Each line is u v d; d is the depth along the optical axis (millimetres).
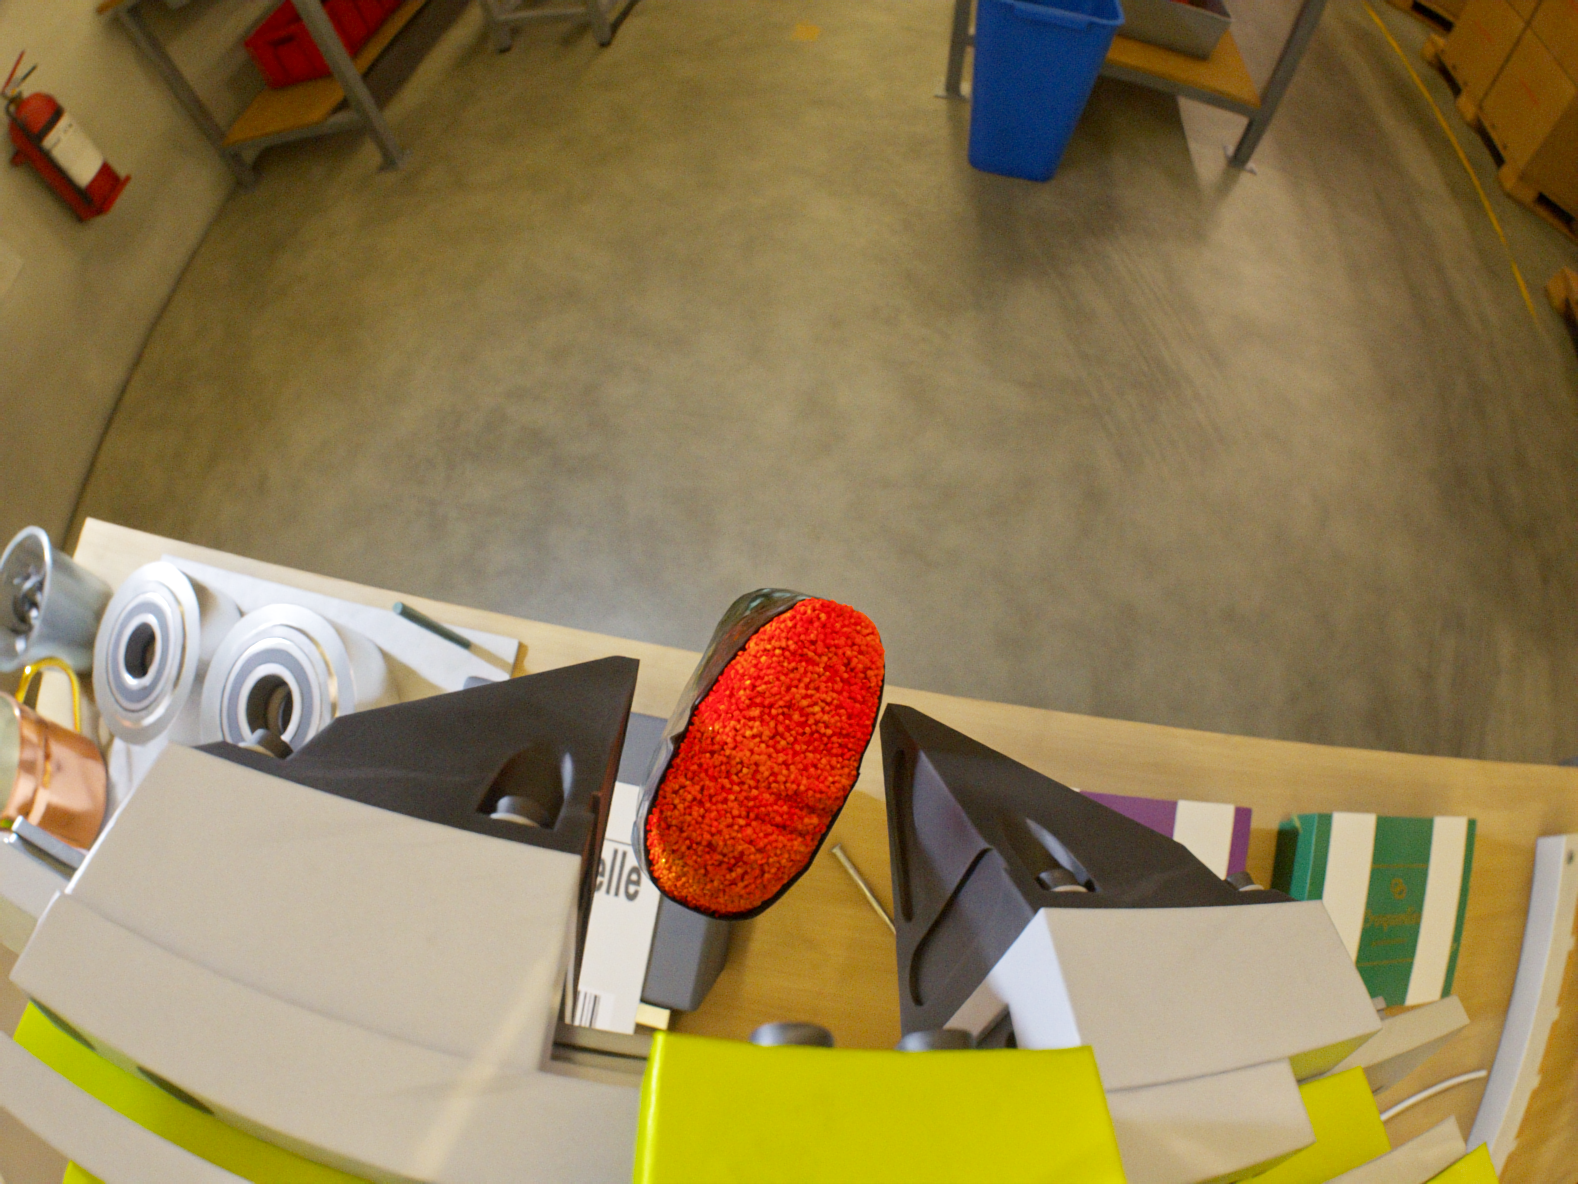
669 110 1651
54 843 52
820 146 1572
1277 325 1369
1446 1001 64
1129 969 59
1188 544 1236
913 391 1356
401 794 63
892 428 1336
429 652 370
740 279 1458
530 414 1395
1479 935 276
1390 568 1190
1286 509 1243
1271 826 317
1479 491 1221
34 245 1086
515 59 1800
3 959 124
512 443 1378
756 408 1364
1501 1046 242
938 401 1347
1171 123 1578
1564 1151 182
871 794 340
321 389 1464
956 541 1265
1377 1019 53
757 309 1432
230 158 1616
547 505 1333
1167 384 1335
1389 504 1230
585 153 1620
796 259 1466
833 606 116
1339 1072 56
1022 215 1479
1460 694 1096
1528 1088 205
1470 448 1254
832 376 1375
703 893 109
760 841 103
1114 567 1233
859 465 1318
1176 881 75
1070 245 1448
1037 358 1365
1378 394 1307
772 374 1384
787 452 1333
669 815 107
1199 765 331
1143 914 65
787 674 111
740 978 317
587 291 1477
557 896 55
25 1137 84
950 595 1238
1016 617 1219
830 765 109
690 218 1521
